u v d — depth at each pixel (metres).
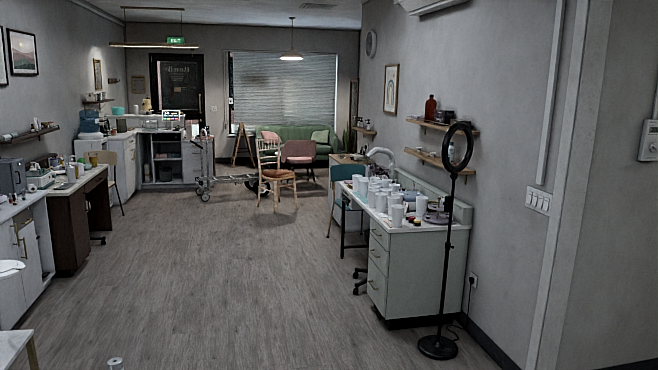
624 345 2.507
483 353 2.848
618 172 2.203
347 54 9.103
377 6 4.788
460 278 3.105
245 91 8.879
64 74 5.113
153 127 6.758
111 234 4.820
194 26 8.350
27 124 4.129
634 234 2.323
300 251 4.507
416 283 3.035
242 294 3.569
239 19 7.695
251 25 8.540
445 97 3.339
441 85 3.396
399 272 2.986
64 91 5.111
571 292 2.316
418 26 3.770
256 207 6.005
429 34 3.568
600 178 2.186
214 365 2.662
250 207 5.998
